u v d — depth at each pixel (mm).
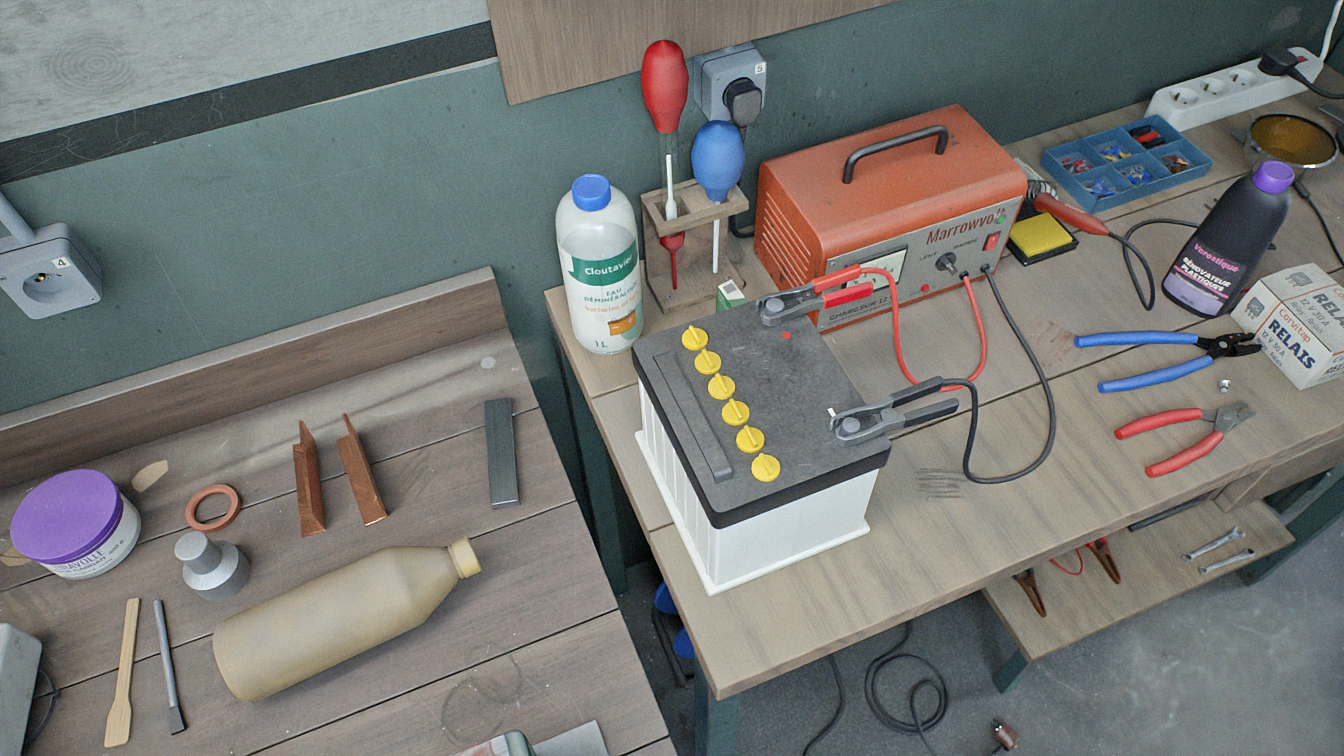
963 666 1751
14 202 806
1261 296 1040
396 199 961
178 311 963
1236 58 1350
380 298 1058
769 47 998
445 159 946
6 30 701
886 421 794
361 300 1050
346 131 878
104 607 935
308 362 1058
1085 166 1250
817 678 1745
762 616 889
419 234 1009
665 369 845
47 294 851
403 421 1061
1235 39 1313
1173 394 1029
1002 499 957
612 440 1014
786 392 835
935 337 1087
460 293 1068
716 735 1063
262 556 964
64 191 816
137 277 912
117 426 1020
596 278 967
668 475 935
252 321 1011
